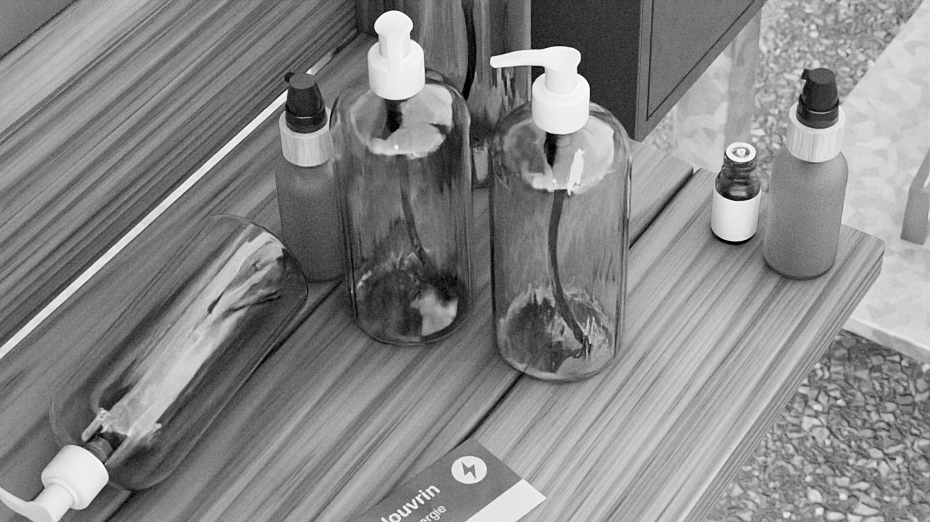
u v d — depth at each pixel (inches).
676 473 37.89
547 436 38.65
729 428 38.67
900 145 86.77
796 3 106.18
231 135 45.13
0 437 39.03
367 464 38.27
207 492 37.88
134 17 37.66
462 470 38.05
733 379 39.58
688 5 51.08
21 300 40.69
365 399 39.48
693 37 52.27
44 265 40.91
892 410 85.38
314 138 39.17
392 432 38.84
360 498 37.67
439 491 37.70
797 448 84.01
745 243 42.37
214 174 44.44
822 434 84.52
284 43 45.56
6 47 34.81
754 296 41.23
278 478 38.08
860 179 85.27
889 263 81.54
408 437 38.73
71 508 37.70
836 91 38.54
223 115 44.52
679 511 37.23
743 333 40.48
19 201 39.38
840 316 41.34
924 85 89.67
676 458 38.16
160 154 42.98
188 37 42.20
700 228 42.74
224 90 44.17
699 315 40.88
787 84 101.33
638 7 48.47
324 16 46.61
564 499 37.52
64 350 40.67
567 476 37.92
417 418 39.08
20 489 38.07
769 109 99.96
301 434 38.86
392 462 38.29
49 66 36.03
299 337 40.75
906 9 105.28
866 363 87.38
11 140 38.43
